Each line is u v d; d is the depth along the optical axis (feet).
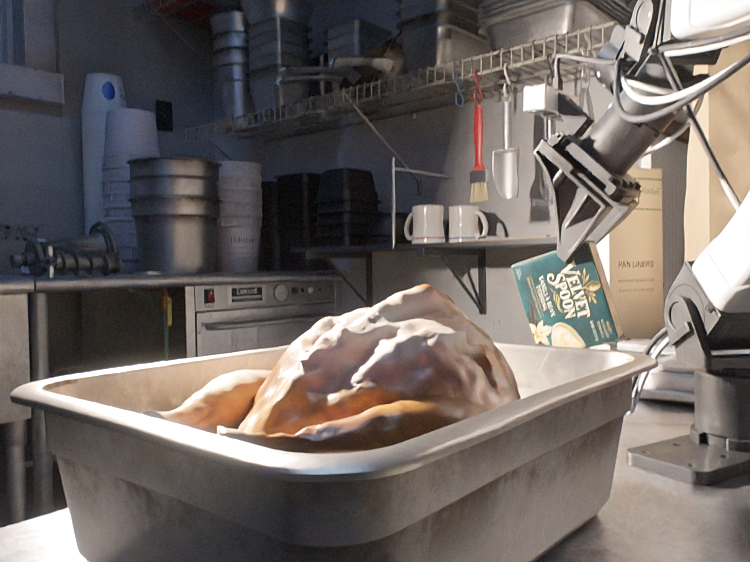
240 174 6.987
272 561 0.792
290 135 7.884
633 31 2.023
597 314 2.281
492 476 0.953
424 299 1.391
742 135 2.845
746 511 1.402
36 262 5.817
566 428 1.143
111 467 1.006
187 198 6.217
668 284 4.388
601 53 2.354
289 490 0.748
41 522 1.405
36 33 7.164
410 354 1.159
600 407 1.252
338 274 7.285
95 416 0.941
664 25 1.928
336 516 0.739
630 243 3.309
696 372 1.827
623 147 2.169
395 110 6.903
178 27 8.544
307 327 7.093
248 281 6.370
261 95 6.719
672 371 2.463
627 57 2.176
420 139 6.703
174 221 6.204
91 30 7.686
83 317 7.276
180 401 1.433
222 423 1.223
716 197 2.836
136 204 6.258
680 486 1.562
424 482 0.818
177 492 0.897
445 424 1.027
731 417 1.731
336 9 7.411
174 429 0.857
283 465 0.700
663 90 2.054
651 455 1.696
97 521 1.083
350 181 6.415
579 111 2.290
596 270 2.281
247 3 6.592
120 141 6.771
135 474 0.964
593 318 2.288
